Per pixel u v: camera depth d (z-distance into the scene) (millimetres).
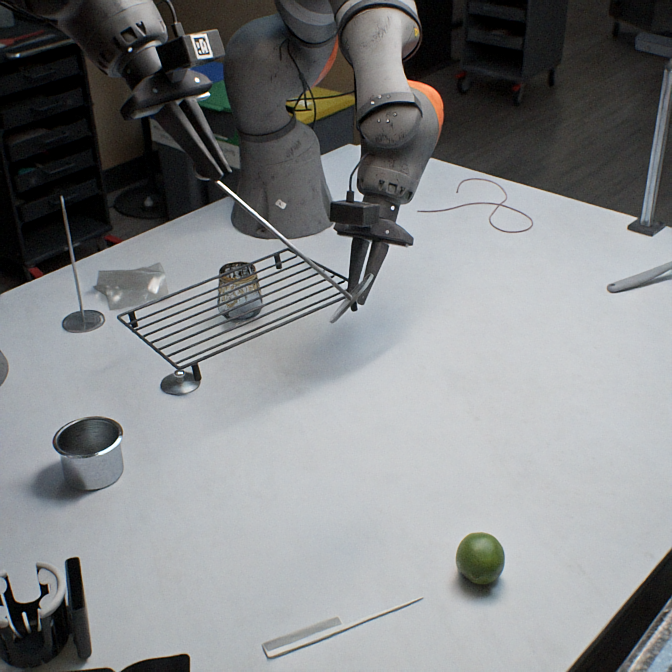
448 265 2083
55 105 3312
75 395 1709
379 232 1632
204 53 1178
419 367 1761
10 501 1481
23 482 1517
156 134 3763
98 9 1188
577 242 2160
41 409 1676
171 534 1414
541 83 5457
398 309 1933
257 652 1235
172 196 3874
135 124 4318
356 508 1453
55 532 1423
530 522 1422
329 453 1561
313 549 1383
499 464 1531
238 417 1646
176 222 2291
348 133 3517
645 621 2248
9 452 1580
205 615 1287
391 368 1760
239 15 3790
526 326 1871
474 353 1796
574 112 5059
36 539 1412
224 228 2253
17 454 1575
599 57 5830
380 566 1354
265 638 1253
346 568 1352
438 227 2237
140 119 4331
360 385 1717
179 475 1523
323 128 3401
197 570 1354
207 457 1559
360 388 1710
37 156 3629
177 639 1255
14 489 1504
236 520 1436
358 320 1901
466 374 1740
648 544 1381
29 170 3500
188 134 1215
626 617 2259
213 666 1218
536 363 1765
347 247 2162
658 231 2188
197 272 2077
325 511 1448
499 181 2447
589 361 1768
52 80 3320
